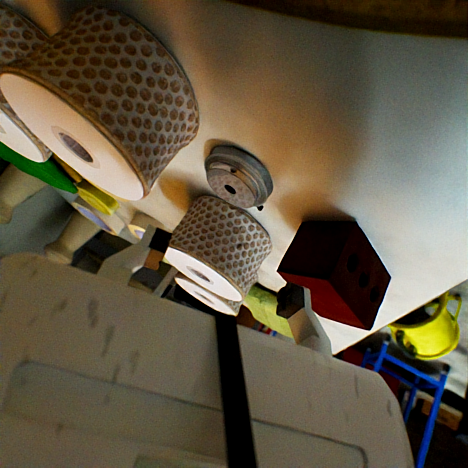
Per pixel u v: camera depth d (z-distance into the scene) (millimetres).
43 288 115
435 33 105
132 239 731
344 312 236
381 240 225
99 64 163
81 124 162
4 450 85
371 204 199
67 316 113
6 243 678
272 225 296
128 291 131
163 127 189
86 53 163
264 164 223
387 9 106
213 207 301
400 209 189
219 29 152
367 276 236
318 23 126
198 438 111
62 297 117
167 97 184
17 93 173
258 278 461
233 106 191
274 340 150
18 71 154
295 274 226
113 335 117
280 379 138
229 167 223
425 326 1537
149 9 164
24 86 160
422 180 163
